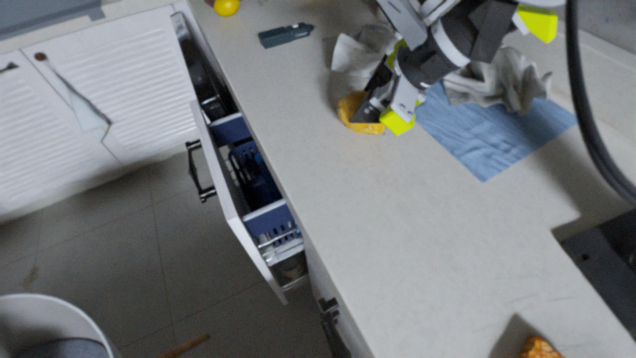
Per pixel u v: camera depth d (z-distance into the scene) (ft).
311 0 2.450
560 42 1.382
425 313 0.830
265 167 2.187
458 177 1.152
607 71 1.236
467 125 1.342
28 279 3.547
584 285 0.842
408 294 0.870
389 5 0.814
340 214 1.069
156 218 4.138
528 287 0.855
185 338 3.088
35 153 3.521
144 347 3.025
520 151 1.224
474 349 0.757
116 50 3.173
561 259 0.904
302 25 1.938
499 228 0.995
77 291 3.443
